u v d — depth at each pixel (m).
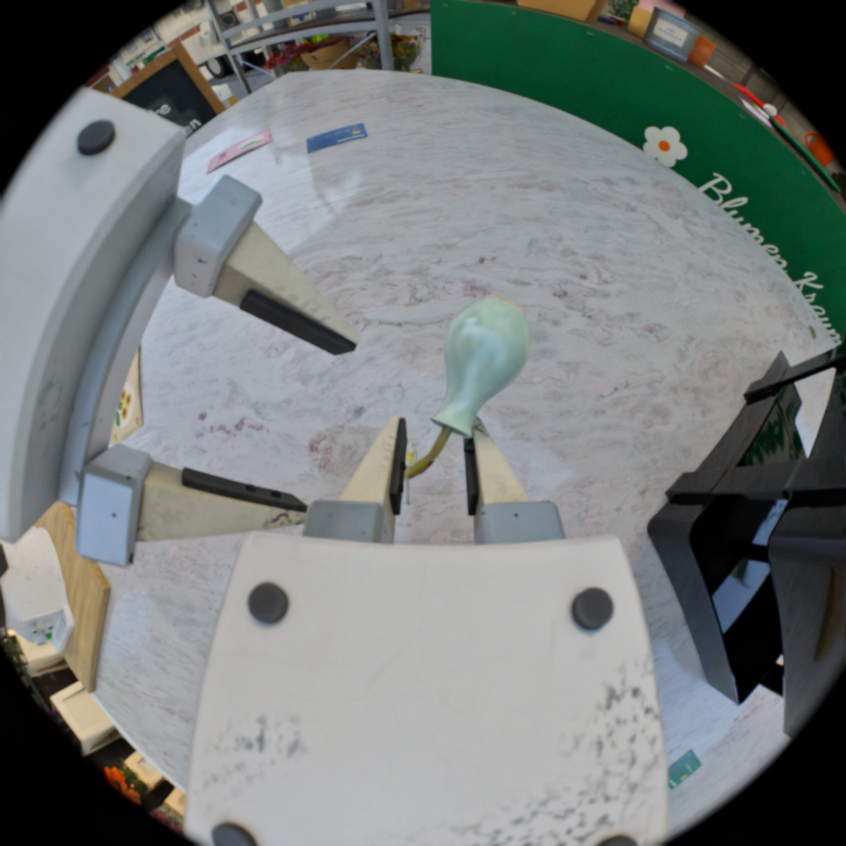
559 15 0.200
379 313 0.240
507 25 0.265
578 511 0.207
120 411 0.230
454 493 0.213
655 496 0.206
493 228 0.255
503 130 0.295
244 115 0.352
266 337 0.240
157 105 0.396
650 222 0.260
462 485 0.213
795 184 0.182
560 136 0.294
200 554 0.206
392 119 0.306
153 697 0.168
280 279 0.056
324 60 0.654
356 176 0.278
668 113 0.279
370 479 0.076
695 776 0.118
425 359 0.231
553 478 0.212
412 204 0.264
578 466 0.213
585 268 0.246
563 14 0.202
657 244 0.253
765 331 0.233
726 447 0.188
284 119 0.328
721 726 0.138
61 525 0.195
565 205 0.262
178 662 0.183
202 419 0.228
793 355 0.226
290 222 0.267
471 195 0.265
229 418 0.227
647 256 0.250
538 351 0.230
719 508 0.193
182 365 0.239
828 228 0.175
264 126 0.328
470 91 0.327
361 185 0.273
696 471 0.190
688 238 0.257
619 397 0.222
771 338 0.231
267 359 0.236
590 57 0.262
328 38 0.638
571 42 0.249
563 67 0.314
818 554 0.052
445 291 0.242
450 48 0.368
